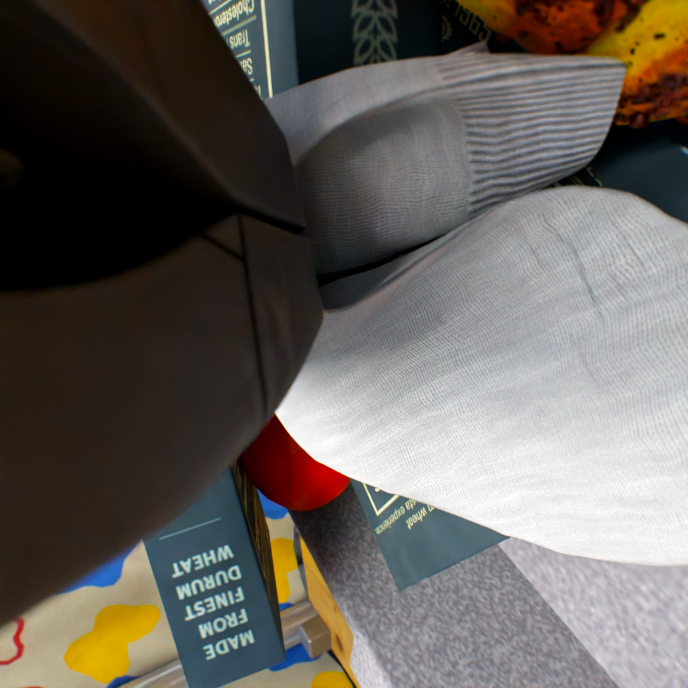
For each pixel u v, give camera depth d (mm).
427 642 211
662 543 95
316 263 110
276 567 654
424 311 112
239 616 189
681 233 85
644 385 88
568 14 65
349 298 98
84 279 58
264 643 191
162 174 54
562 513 109
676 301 86
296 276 71
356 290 98
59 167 53
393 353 118
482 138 84
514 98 73
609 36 68
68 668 549
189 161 52
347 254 107
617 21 65
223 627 188
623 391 90
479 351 111
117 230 63
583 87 70
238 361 50
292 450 233
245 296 55
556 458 104
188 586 185
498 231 95
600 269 93
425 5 109
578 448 99
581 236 93
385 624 216
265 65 112
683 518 88
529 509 115
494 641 213
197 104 53
